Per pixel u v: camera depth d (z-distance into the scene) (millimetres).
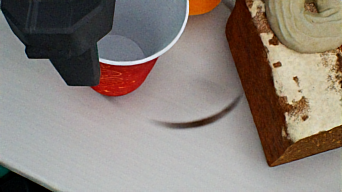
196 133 549
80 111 544
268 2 483
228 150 547
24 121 538
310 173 549
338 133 495
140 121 547
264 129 531
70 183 528
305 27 473
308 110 473
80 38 383
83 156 535
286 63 482
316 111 472
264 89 505
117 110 548
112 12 399
